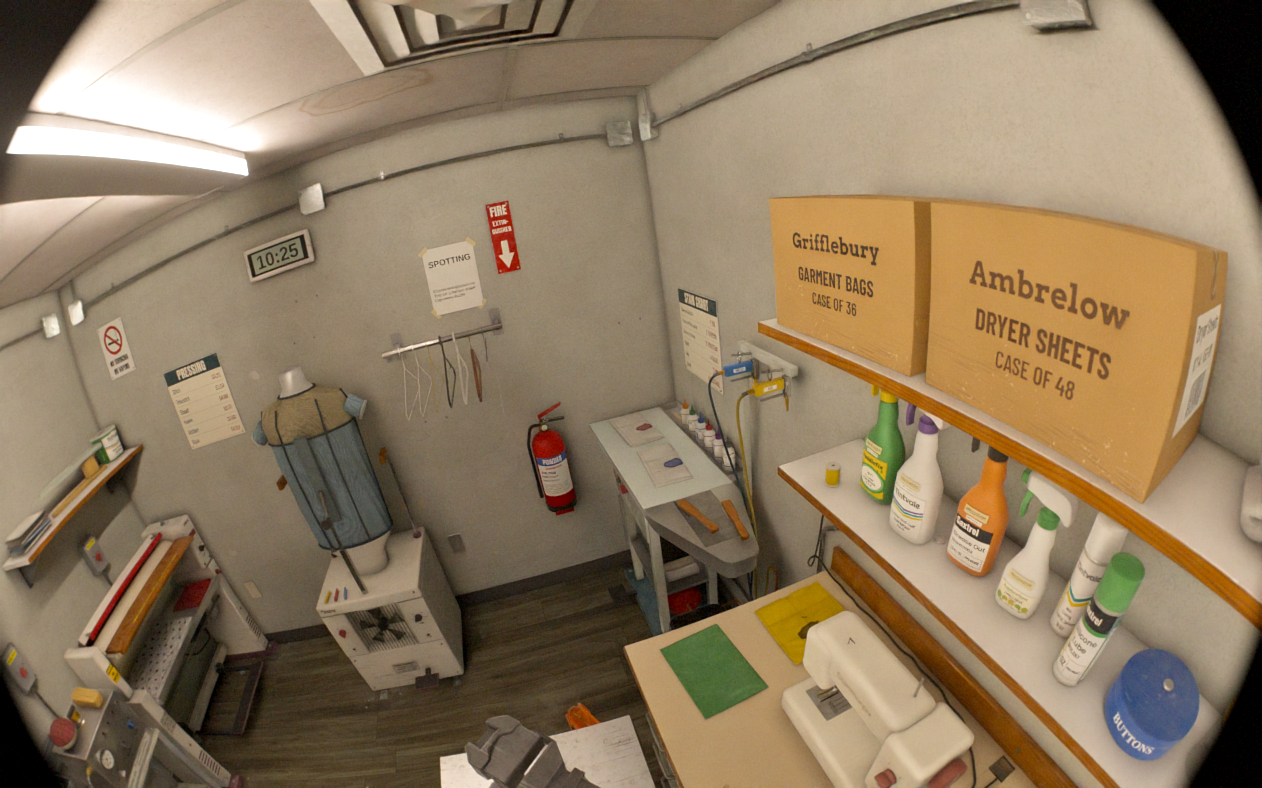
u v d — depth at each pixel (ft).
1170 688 0.881
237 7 1.289
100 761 2.211
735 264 4.872
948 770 1.674
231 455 6.112
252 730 5.594
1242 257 0.658
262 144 3.626
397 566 6.444
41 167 1.012
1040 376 1.244
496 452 7.428
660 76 5.049
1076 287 1.021
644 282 7.098
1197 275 0.599
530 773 1.784
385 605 6.195
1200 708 0.794
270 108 2.833
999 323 1.375
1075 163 1.344
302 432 5.243
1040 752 1.875
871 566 3.753
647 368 7.628
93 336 4.578
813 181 3.284
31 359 3.409
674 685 3.461
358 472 5.763
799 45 2.794
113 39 0.839
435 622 6.302
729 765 2.756
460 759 3.125
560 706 6.273
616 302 7.095
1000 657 1.635
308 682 6.700
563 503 7.449
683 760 2.852
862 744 2.457
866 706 2.190
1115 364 0.938
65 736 1.977
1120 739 0.962
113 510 5.082
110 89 1.181
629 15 2.957
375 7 1.872
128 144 1.742
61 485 3.893
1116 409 0.959
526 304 6.735
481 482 7.539
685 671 3.561
